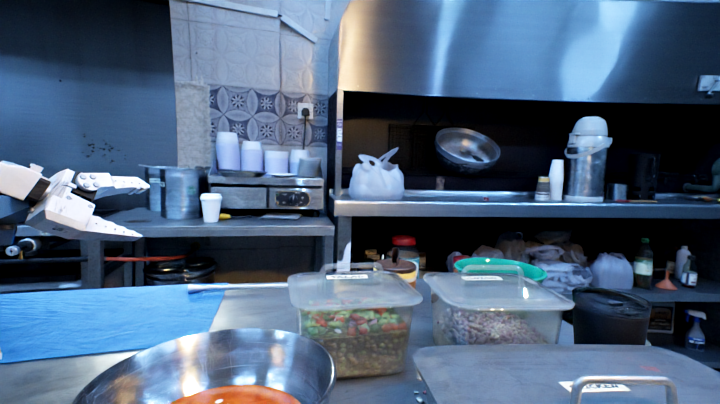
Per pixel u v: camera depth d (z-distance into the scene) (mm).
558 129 2872
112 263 2189
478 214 2167
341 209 2024
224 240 2508
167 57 2380
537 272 832
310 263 2664
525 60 2303
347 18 2099
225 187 2131
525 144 2840
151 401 456
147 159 2416
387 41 2150
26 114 2298
